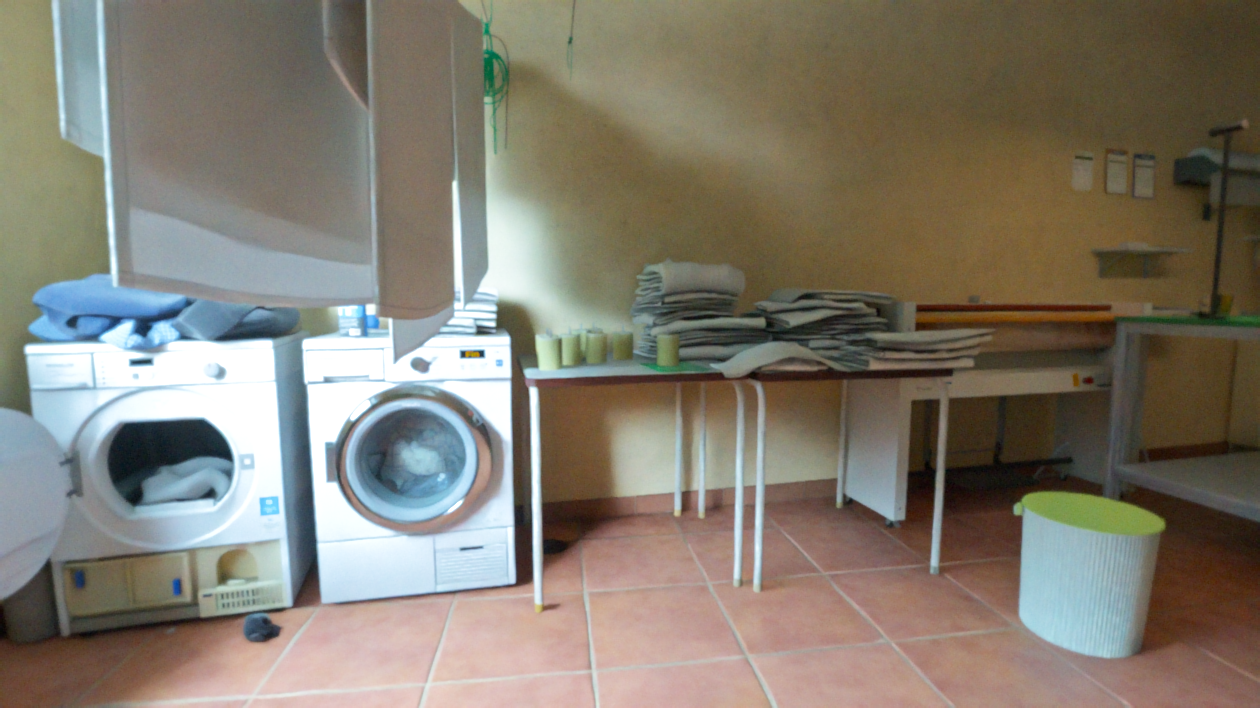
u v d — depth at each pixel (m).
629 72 2.435
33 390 1.519
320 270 0.785
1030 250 3.035
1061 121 3.007
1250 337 2.056
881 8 2.690
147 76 0.465
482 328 2.010
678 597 1.903
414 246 0.659
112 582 1.635
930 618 1.767
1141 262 3.240
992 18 2.844
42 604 1.603
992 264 2.983
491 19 2.213
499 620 1.761
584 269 2.469
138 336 1.552
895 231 2.822
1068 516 1.622
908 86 2.764
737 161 2.589
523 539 2.357
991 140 2.910
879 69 2.718
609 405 2.554
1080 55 2.999
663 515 2.621
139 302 1.584
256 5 0.628
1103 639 1.549
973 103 2.863
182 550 1.693
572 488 2.549
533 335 2.444
